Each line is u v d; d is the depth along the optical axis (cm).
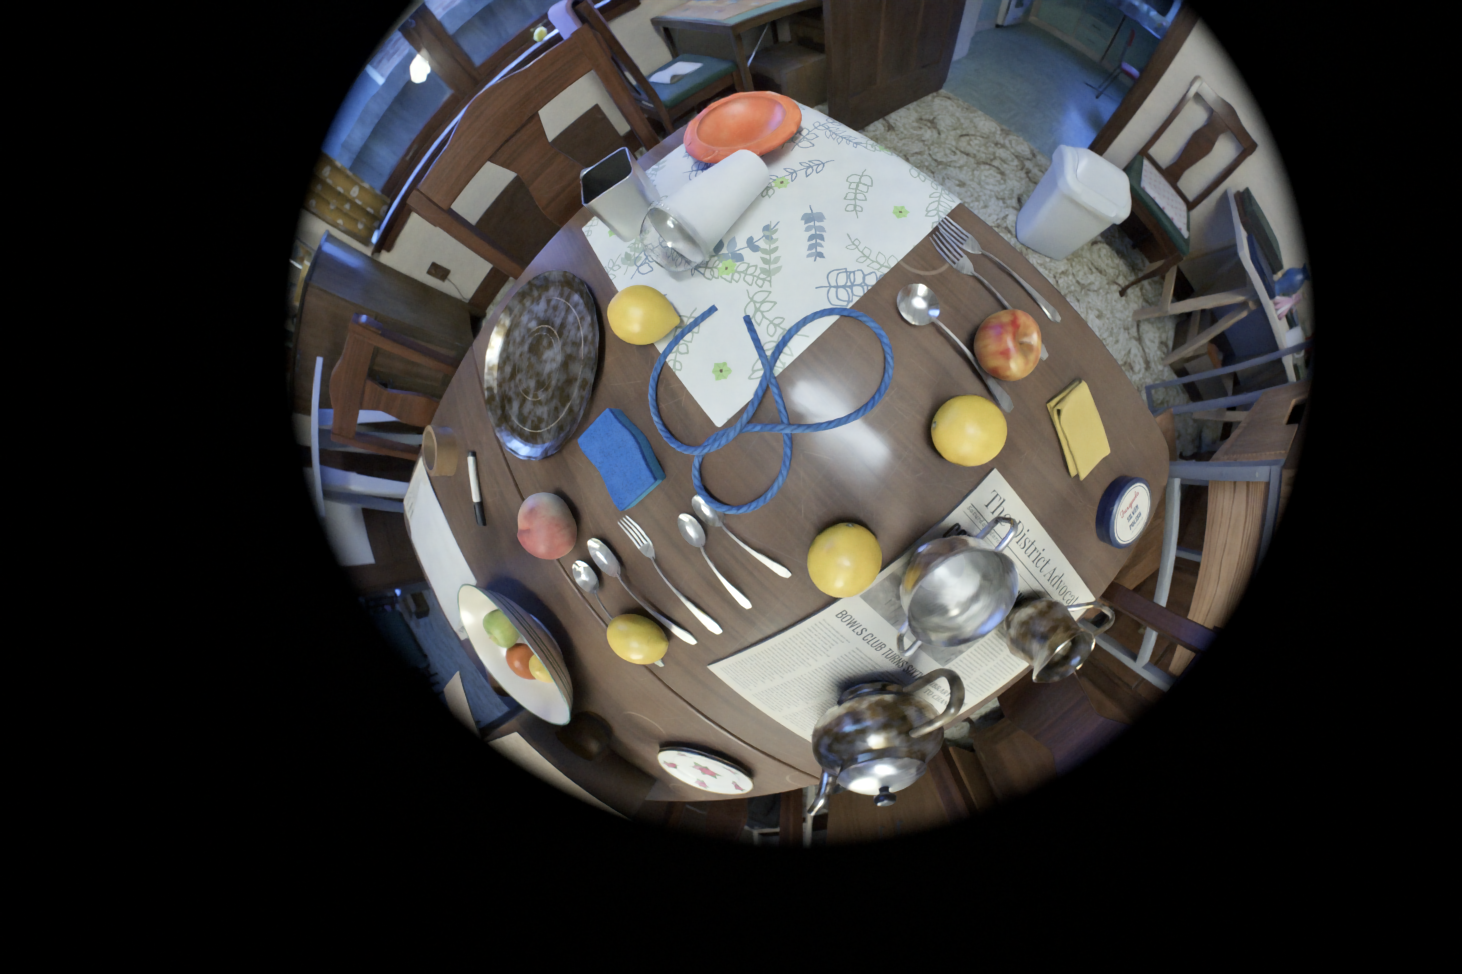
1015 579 16.4
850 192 36.5
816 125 40.1
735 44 80.4
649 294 29.5
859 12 73.9
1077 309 102.5
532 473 30.7
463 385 36.0
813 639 22.7
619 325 28.3
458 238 29.5
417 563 50.0
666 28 95.3
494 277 129.5
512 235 120.1
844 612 23.5
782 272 34.3
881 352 31.0
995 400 28.4
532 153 32.2
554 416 32.2
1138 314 93.2
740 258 35.3
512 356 35.4
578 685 20.3
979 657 19.4
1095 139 93.4
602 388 32.9
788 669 21.6
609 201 30.5
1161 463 22.2
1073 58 167.1
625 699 20.1
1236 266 48.1
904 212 35.0
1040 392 27.9
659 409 31.6
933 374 29.8
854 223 35.1
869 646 21.9
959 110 138.7
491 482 30.8
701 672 22.3
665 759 14.1
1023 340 24.0
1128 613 14.4
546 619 24.3
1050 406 26.8
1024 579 21.8
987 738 37.9
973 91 144.3
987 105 139.6
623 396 32.4
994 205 119.0
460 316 109.4
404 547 47.9
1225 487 12.4
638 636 20.0
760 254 35.2
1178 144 51.4
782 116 38.0
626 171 34.9
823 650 22.2
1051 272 108.0
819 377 30.9
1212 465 15.6
